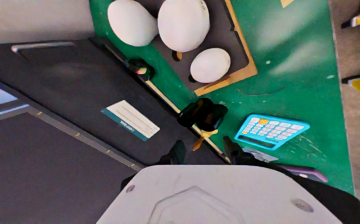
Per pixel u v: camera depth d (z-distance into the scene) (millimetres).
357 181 1035
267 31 149
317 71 155
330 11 115
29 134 382
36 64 229
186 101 381
